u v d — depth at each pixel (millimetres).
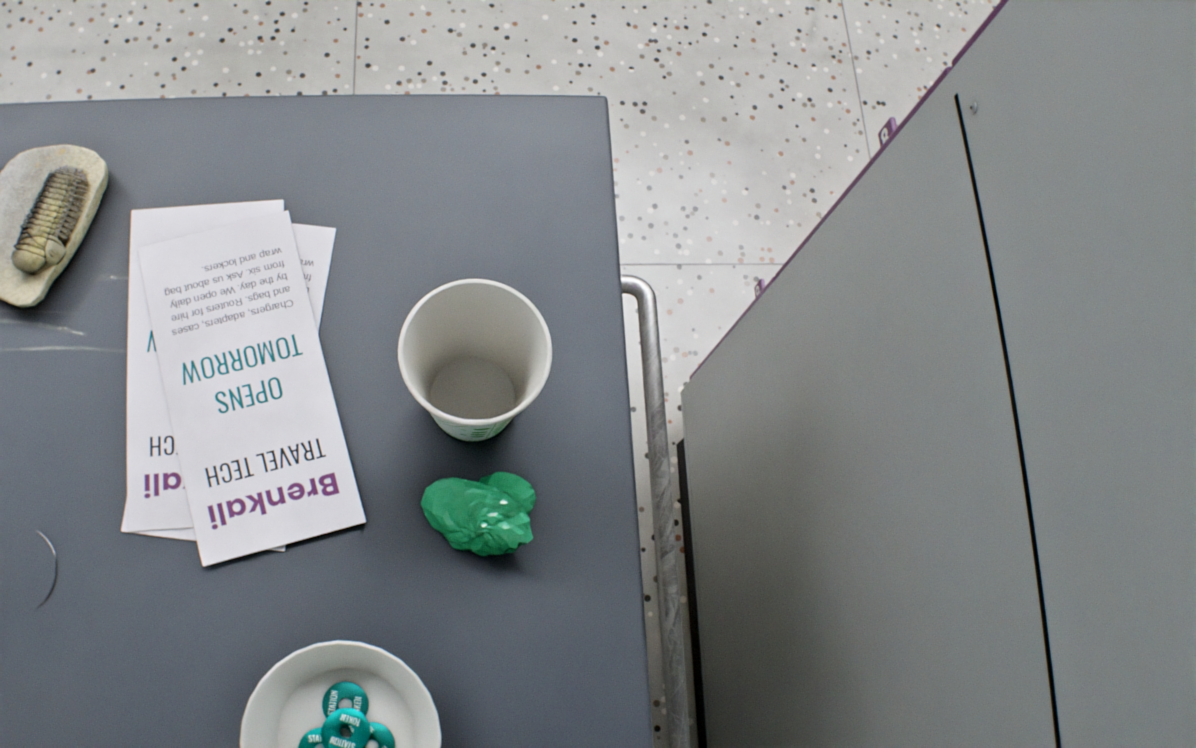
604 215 676
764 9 1824
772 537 1063
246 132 659
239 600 577
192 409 599
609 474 627
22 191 615
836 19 1840
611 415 638
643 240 1659
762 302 1083
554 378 640
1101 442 501
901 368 745
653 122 1724
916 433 721
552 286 657
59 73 1608
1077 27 506
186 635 567
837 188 1736
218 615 572
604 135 692
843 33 1833
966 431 647
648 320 779
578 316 653
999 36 586
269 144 659
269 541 584
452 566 599
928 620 701
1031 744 561
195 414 599
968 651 642
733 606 1217
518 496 599
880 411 784
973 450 638
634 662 597
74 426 591
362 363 626
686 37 1783
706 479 1341
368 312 636
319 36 1689
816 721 928
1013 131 577
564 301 655
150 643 562
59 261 598
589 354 647
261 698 535
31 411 589
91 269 619
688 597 1499
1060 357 538
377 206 656
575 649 595
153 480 586
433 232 656
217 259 627
